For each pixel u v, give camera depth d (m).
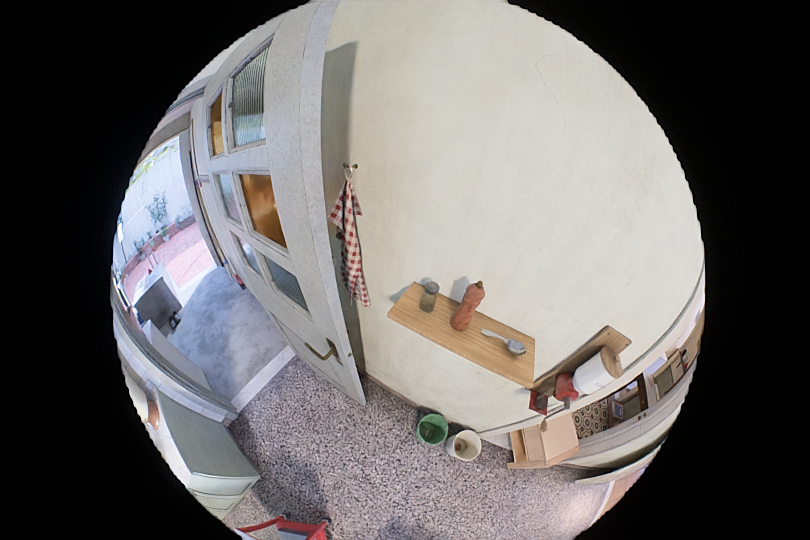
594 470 0.741
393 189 0.431
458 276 0.484
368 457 1.035
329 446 1.041
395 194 0.437
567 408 0.365
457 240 0.428
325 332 0.574
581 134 0.173
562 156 0.217
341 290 0.855
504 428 0.859
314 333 0.660
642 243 0.188
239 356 1.362
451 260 0.468
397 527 0.646
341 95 0.322
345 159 0.439
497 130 0.251
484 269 0.433
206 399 0.700
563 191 0.250
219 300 1.763
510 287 0.421
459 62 0.192
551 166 0.239
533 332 0.452
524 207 0.308
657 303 0.197
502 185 0.307
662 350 0.194
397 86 0.268
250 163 0.268
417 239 0.484
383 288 0.678
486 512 0.722
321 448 1.015
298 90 0.141
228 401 0.999
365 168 0.430
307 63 0.117
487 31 0.117
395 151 0.368
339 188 0.510
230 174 0.336
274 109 0.170
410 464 1.032
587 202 0.233
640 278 0.217
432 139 0.317
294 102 0.155
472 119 0.259
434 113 0.281
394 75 0.253
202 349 1.253
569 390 0.380
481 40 0.140
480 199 0.346
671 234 0.121
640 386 0.819
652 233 0.162
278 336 1.634
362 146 0.395
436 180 0.368
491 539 0.506
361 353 1.234
